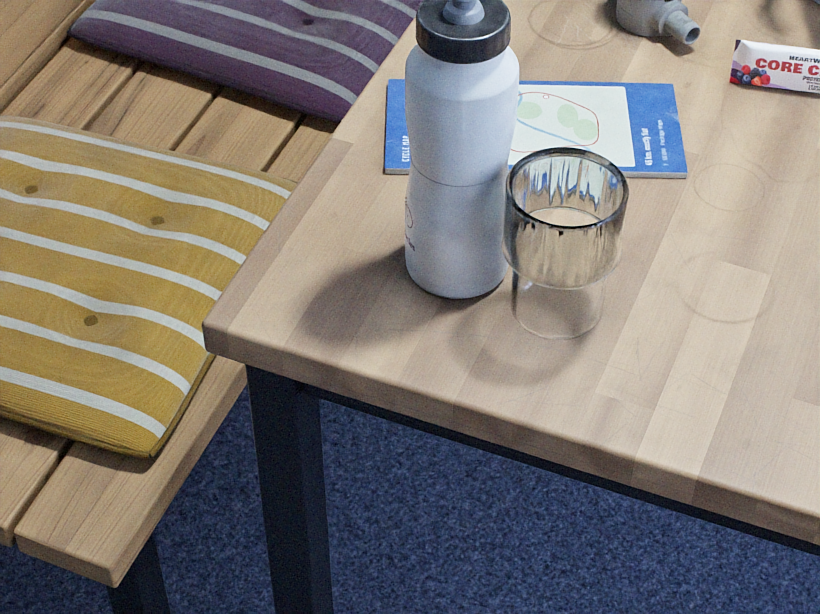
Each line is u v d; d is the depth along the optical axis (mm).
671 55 1316
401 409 1095
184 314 1460
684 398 1066
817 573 1852
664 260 1154
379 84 1292
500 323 1114
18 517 1374
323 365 1095
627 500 1929
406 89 1020
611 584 1848
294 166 1663
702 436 1044
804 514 1004
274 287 1139
